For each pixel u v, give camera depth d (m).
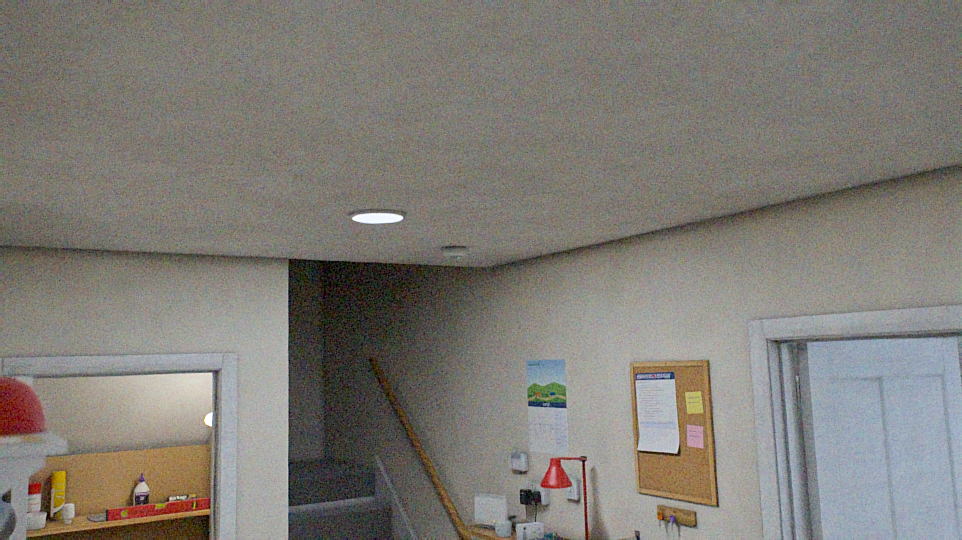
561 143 1.822
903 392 2.946
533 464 3.736
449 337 4.449
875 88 1.515
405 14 1.133
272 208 2.454
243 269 3.451
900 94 1.556
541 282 3.736
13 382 1.453
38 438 1.308
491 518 3.759
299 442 5.875
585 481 3.314
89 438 3.802
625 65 1.354
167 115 1.545
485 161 1.963
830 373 2.724
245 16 1.125
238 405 3.374
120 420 3.799
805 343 2.682
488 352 4.102
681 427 2.952
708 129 1.748
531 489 3.683
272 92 1.433
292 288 5.982
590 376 3.412
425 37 1.213
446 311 4.488
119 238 2.910
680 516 2.934
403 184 2.183
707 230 2.892
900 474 2.861
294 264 6.012
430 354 4.629
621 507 3.220
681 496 2.934
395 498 4.890
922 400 3.002
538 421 3.714
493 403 4.045
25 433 1.424
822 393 2.689
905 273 2.271
